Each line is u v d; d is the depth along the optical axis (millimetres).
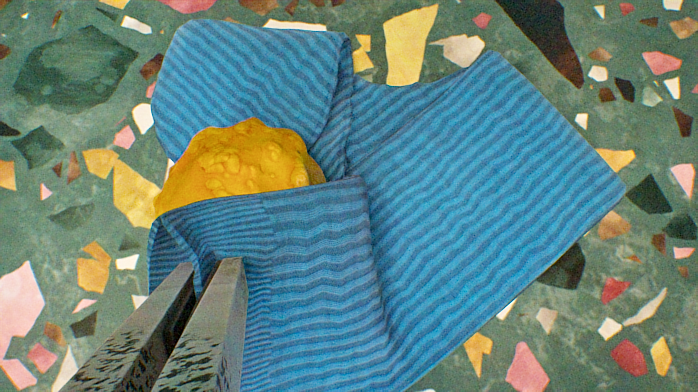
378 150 221
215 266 130
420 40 245
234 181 151
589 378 199
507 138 218
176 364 87
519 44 244
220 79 223
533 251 206
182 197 151
